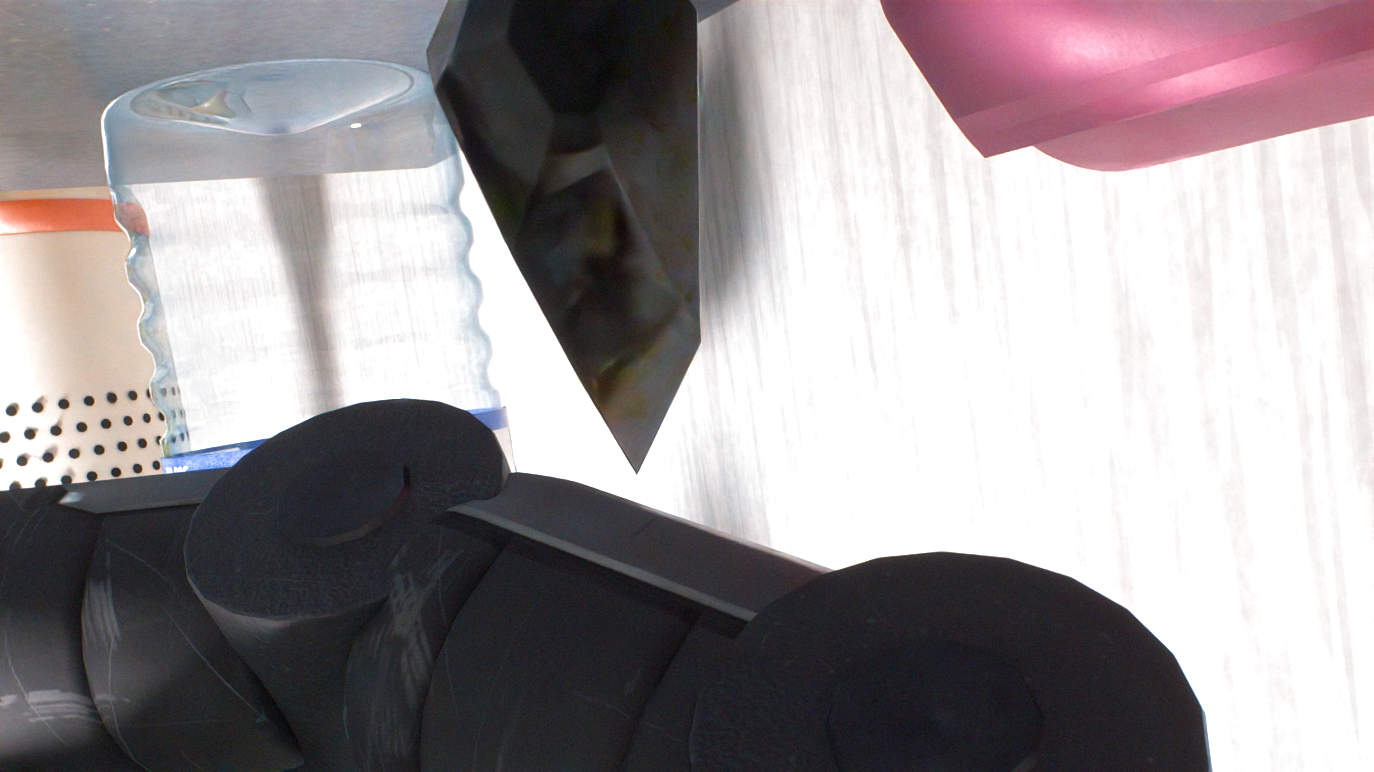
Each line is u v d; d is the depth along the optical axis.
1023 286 0.218
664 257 0.183
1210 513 0.196
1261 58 0.093
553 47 0.176
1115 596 0.213
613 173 0.177
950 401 0.236
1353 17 0.087
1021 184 0.214
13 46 0.200
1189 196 0.189
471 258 0.400
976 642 0.066
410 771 0.079
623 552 0.077
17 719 0.089
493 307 0.393
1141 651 0.064
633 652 0.070
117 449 0.446
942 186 0.229
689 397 0.310
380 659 0.078
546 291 0.183
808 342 0.268
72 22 0.193
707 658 0.069
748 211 0.277
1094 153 0.119
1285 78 0.094
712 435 0.304
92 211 0.443
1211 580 0.198
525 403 0.387
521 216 0.178
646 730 0.068
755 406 0.287
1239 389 0.188
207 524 0.088
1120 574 0.212
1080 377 0.211
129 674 0.087
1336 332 0.175
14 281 0.429
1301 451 0.182
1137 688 0.062
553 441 0.376
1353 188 0.170
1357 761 0.184
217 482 0.091
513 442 0.399
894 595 0.069
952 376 0.235
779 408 0.280
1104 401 0.208
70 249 0.437
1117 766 0.059
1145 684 0.062
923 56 0.114
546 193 0.177
